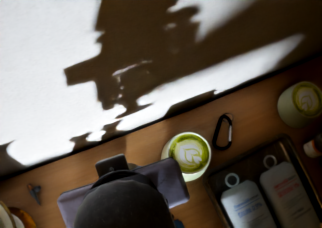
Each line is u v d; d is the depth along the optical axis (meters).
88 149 0.724
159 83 0.545
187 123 0.741
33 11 0.272
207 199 0.685
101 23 0.329
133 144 0.727
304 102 0.682
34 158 0.667
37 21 0.287
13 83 0.367
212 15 0.400
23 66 0.344
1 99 0.389
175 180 0.351
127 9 0.323
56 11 0.285
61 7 0.283
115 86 0.487
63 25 0.307
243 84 0.770
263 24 0.485
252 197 0.634
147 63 0.457
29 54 0.328
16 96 0.397
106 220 0.212
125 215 0.212
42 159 0.695
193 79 0.593
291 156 0.697
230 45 0.513
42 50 0.331
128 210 0.215
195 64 0.530
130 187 0.232
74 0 0.281
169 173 0.352
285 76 0.778
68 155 0.744
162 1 0.333
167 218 0.224
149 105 0.632
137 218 0.213
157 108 0.671
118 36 0.364
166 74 0.521
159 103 0.645
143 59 0.441
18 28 0.285
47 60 0.352
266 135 0.729
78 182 0.700
